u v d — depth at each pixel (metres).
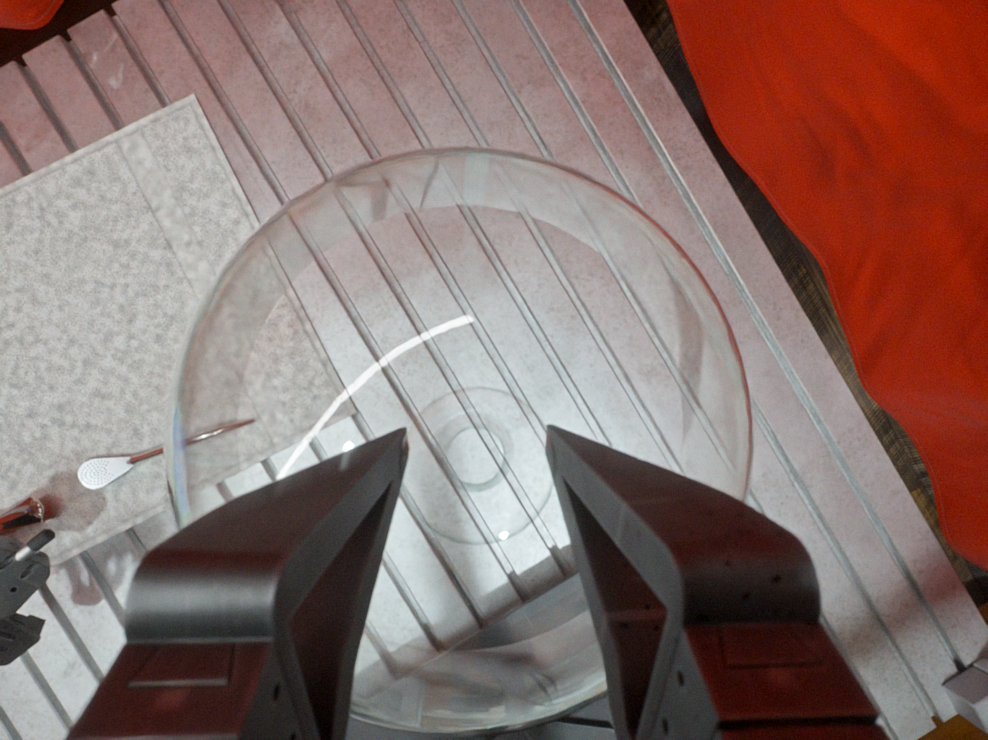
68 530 0.515
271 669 0.067
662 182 0.533
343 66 0.522
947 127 0.346
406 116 0.536
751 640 0.068
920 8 0.316
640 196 0.532
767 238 1.443
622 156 0.531
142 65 0.528
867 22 0.345
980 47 0.304
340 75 0.522
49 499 0.514
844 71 0.380
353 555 0.112
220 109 0.519
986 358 0.400
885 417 1.458
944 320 0.423
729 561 0.071
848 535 0.543
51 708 0.520
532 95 0.528
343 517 0.093
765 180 0.522
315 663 0.096
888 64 0.353
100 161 0.512
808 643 0.068
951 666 0.547
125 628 0.067
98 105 0.515
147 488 0.517
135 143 0.513
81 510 0.515
